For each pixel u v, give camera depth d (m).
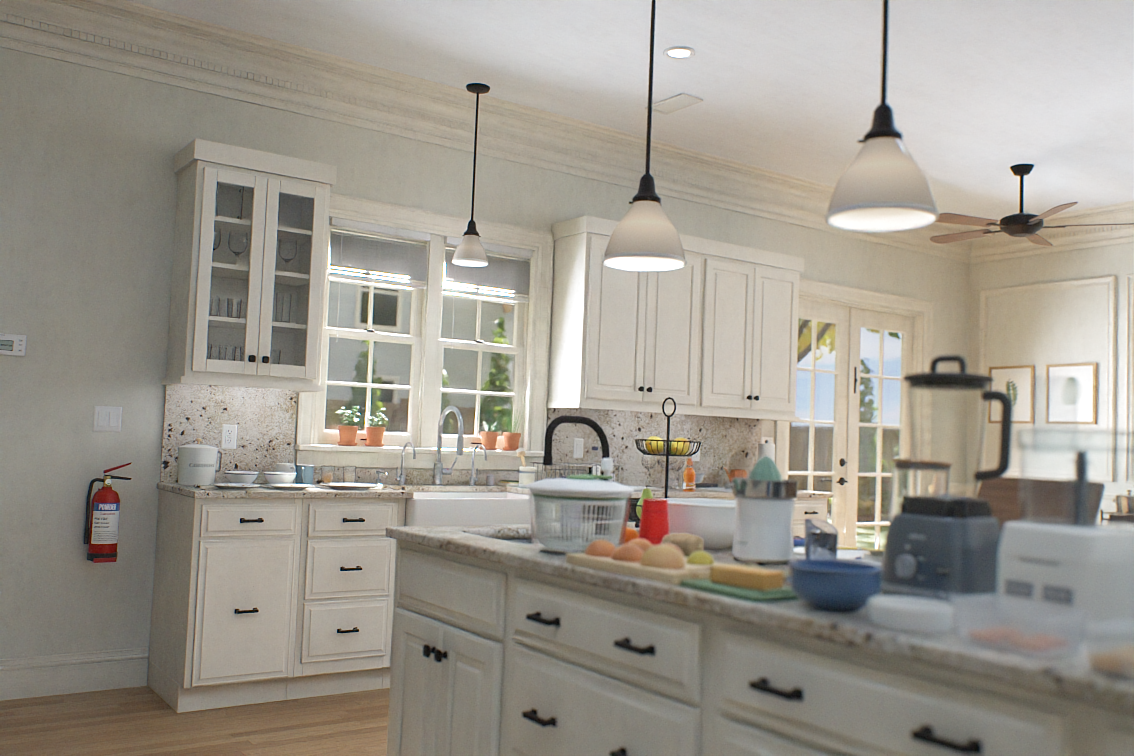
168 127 4.732
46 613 4.390
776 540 2.351
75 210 4.494
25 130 4.388
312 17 4.473
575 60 4.858
